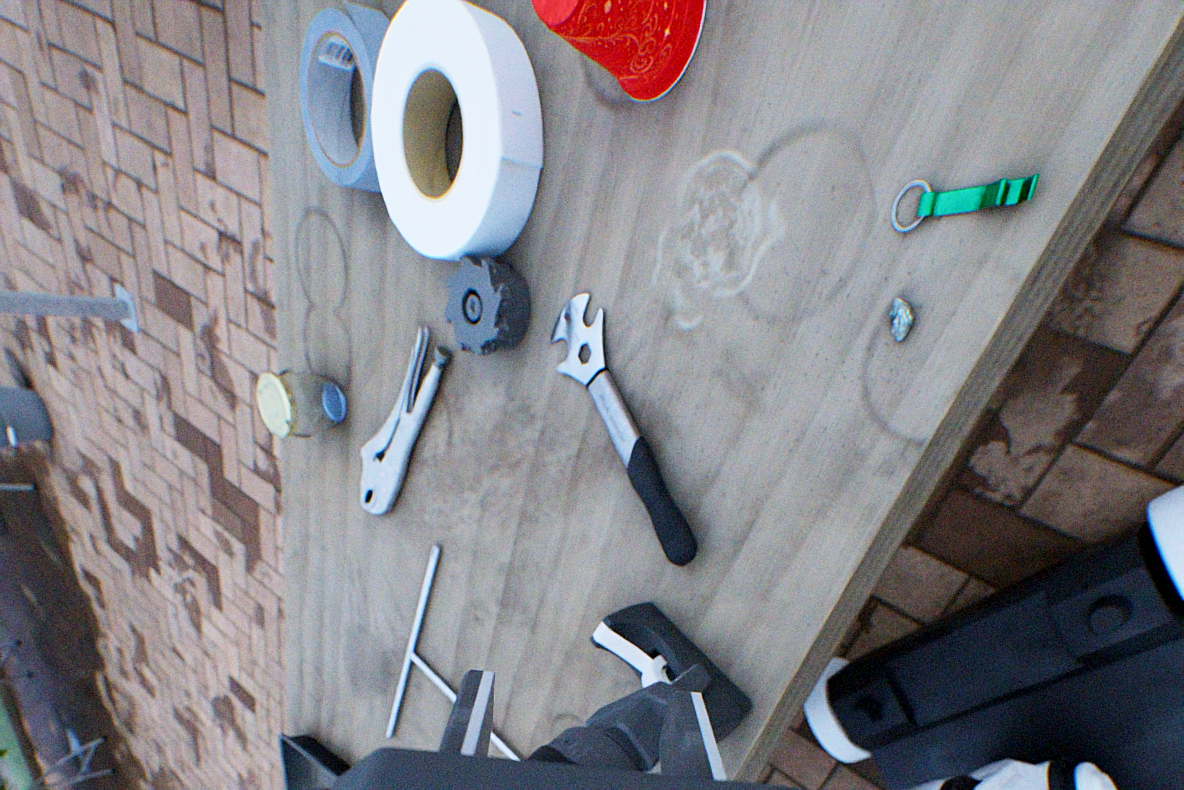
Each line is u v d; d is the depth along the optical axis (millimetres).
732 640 665
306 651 1196
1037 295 835
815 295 508
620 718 598
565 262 619
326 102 682
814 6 450
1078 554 1024
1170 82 719
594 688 804
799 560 593
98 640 4451
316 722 1278
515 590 821
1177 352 955
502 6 569
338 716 1216
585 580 749
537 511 752
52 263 2823
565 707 847
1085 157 402
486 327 646
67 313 2467
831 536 568
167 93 2004
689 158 525
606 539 710
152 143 2136
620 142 552
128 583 3719
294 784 1368
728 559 634
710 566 648
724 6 478
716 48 490
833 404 529
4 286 3184
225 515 2771
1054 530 1112
